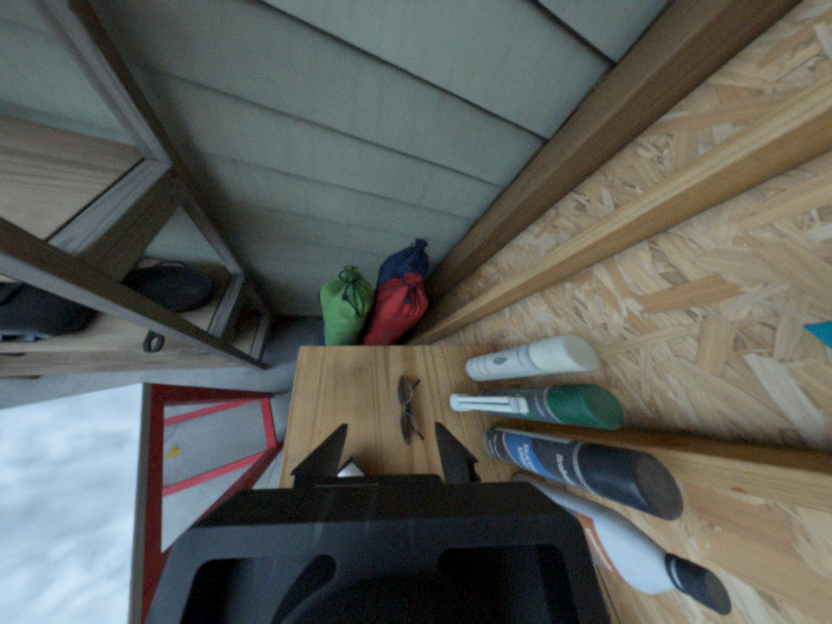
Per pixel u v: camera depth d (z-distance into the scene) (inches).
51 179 11.07
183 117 13.64
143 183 12.77
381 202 21.10
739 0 9.09
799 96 7.47
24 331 16.71
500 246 24.33
